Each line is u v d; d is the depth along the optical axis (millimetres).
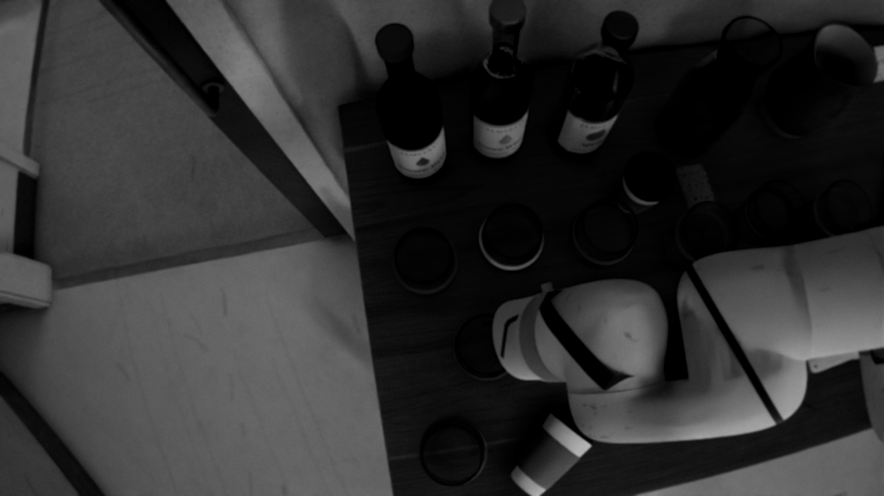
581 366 386
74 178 1819
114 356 1648
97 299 1700
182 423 1580
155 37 667
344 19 653
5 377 1654
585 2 686
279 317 1632
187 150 1797
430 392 710
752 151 748
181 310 1665
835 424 646
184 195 1758
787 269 318
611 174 758
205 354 1625
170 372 1620
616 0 688
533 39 757
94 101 1890
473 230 756
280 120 839
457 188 773
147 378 1622
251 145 1013
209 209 1737
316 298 1636
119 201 1777
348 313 1617
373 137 803
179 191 1763
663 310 387
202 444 1560
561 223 748
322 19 646
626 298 375
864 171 724
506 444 685
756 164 742
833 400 654
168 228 1735
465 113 799
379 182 785
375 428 1532
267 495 1509
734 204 732
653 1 697
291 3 607
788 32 802
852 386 655
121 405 1608
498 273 739
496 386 704
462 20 693
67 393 1632
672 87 782
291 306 1637
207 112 766
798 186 729
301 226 1694
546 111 789
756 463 647
